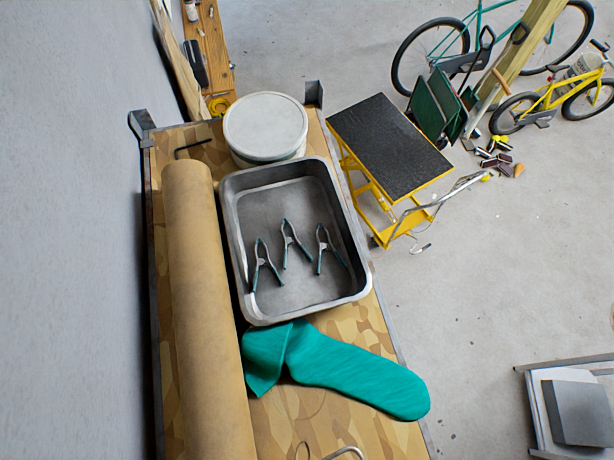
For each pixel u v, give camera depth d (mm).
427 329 2257
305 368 602
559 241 2528
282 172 749
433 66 2844
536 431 1908
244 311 597
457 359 2179
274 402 590
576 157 2852
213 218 663
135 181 757
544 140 2927
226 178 714
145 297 680
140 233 723
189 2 2076
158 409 587
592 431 1795
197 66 1807
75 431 393
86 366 440
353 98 3131
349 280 679
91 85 629
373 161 2056
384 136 2138
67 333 415
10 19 429
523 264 2451
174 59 1294
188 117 1672
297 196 761
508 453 1964
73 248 465
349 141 2120
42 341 370
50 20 528
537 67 3305
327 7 3696
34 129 432
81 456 395
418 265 2446
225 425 493
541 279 2404
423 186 1994
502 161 2749
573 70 2962
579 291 2368
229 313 589
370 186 2489
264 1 3740
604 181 2752
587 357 1600
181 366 537
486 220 2600
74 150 521
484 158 2846
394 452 560
